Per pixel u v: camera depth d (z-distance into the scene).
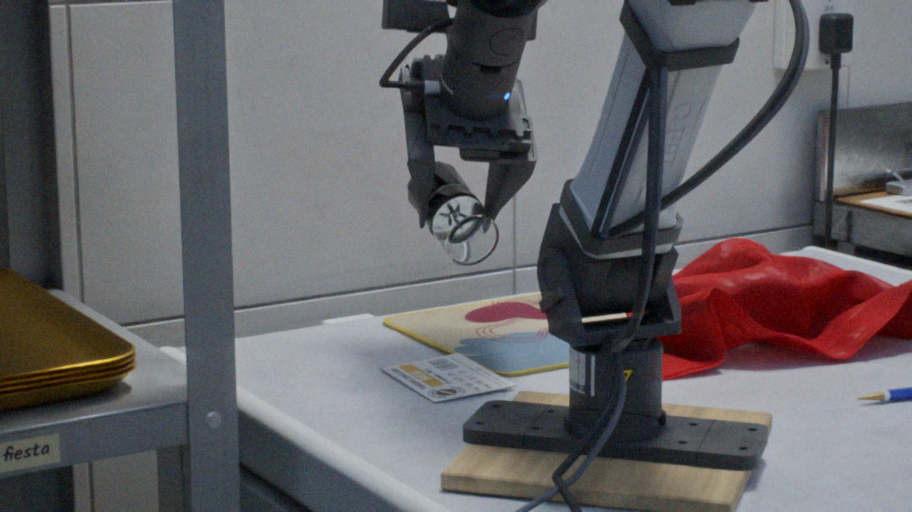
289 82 1.574
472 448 1.156
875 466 1.157
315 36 1.580
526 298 1.600
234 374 1.153
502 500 1.097
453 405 1.293
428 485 1.125
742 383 1.345
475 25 1.261
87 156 1.484
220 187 1.124
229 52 1.537
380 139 1.634
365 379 1.359
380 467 1.159
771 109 1.096
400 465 1.163
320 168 1.606
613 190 1.092
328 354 1.430
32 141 1.441
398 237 1.663
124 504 1.557
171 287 1.546
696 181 1.092
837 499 1.097
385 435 1.225
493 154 1.323
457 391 1.318
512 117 1.334
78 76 1.467
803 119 1.917
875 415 1.265
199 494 1.154
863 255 1.910
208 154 1.116
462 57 1.287
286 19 1.561
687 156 1.087
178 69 1.095
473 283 1.719
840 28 1.835
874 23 1.950
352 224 1.634
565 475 1.104
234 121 1.551
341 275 1.637
